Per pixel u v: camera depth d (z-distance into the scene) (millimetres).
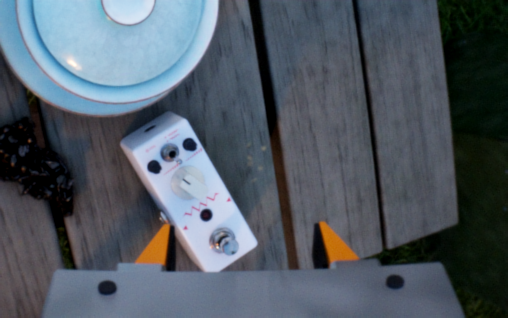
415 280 207
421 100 817
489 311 1460
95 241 394
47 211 384
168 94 402
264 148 425
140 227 403
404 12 800
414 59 810
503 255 1073
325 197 783
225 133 416
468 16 1367
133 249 402
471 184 1050
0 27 347
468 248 1184
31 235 381
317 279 210
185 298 203
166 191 370
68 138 385
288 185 767
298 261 780
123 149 390
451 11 1348
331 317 193
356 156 792
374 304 198
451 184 844
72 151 386
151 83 331
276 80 751
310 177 774
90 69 313
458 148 1028
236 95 416
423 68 815
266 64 756
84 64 311
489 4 1371
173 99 404
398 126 809
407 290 203
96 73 314
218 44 410
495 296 1182
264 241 430
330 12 767
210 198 379
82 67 312
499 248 1073
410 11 803
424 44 813
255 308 198
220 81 412
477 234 1122
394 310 194
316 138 773
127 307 199
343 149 786
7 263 377
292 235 781
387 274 211
